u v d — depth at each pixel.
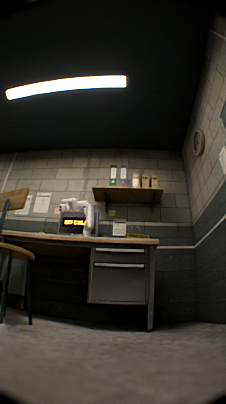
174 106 2.201
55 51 1.579
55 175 2.771
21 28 1.234
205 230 1.903
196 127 2.125
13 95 1.942
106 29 1.363
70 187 2.660
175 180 2.654
